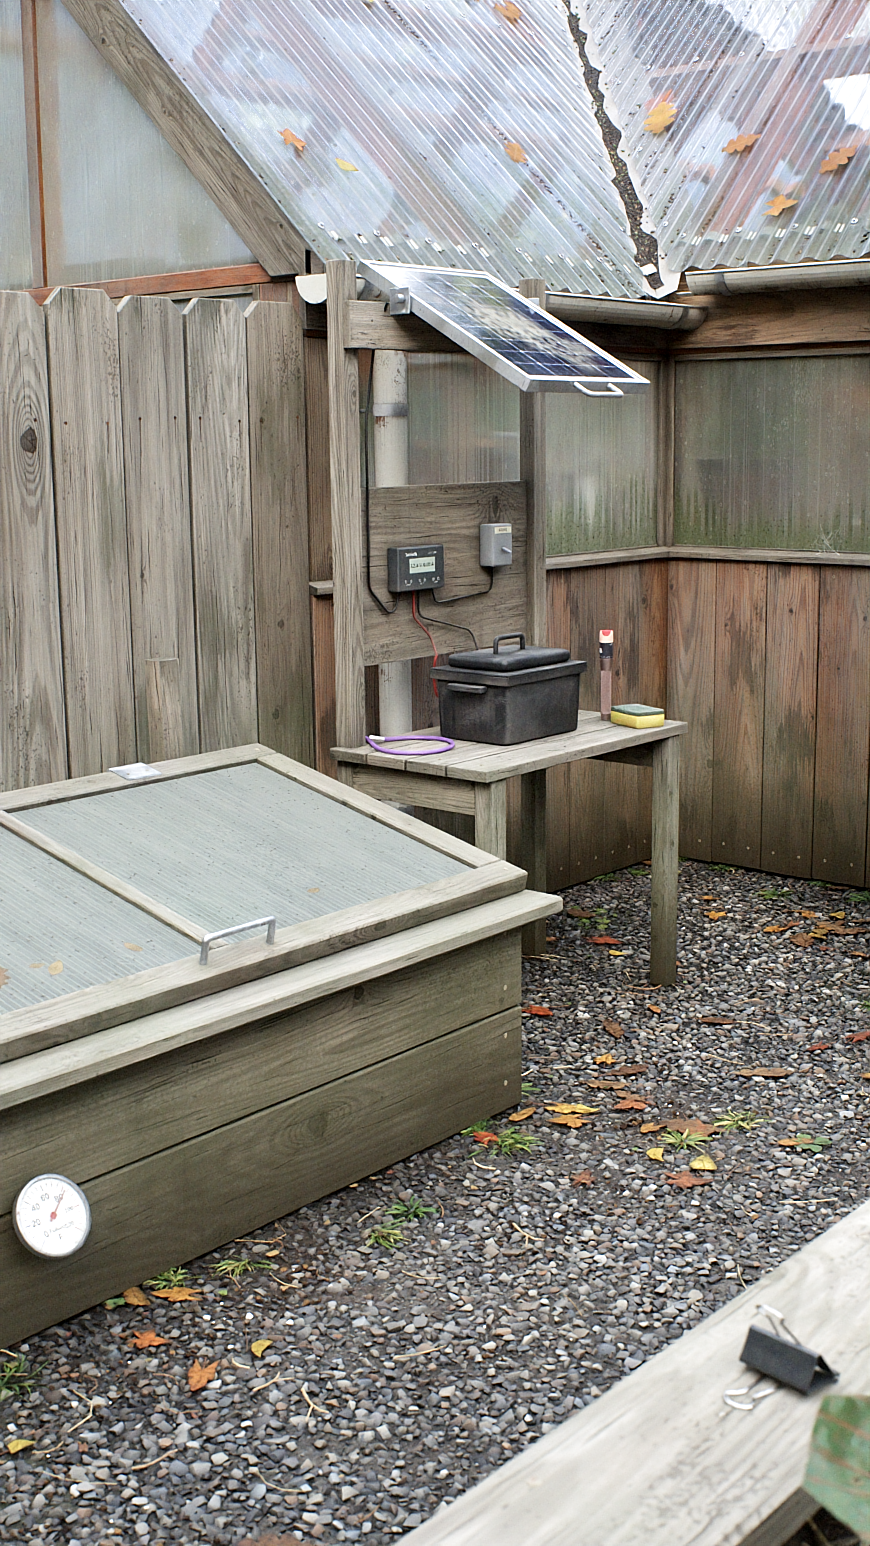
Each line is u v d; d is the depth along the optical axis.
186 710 3.133
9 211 3.829
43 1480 1.789
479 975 2.671
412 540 3.175
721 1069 2.944
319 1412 1.916
